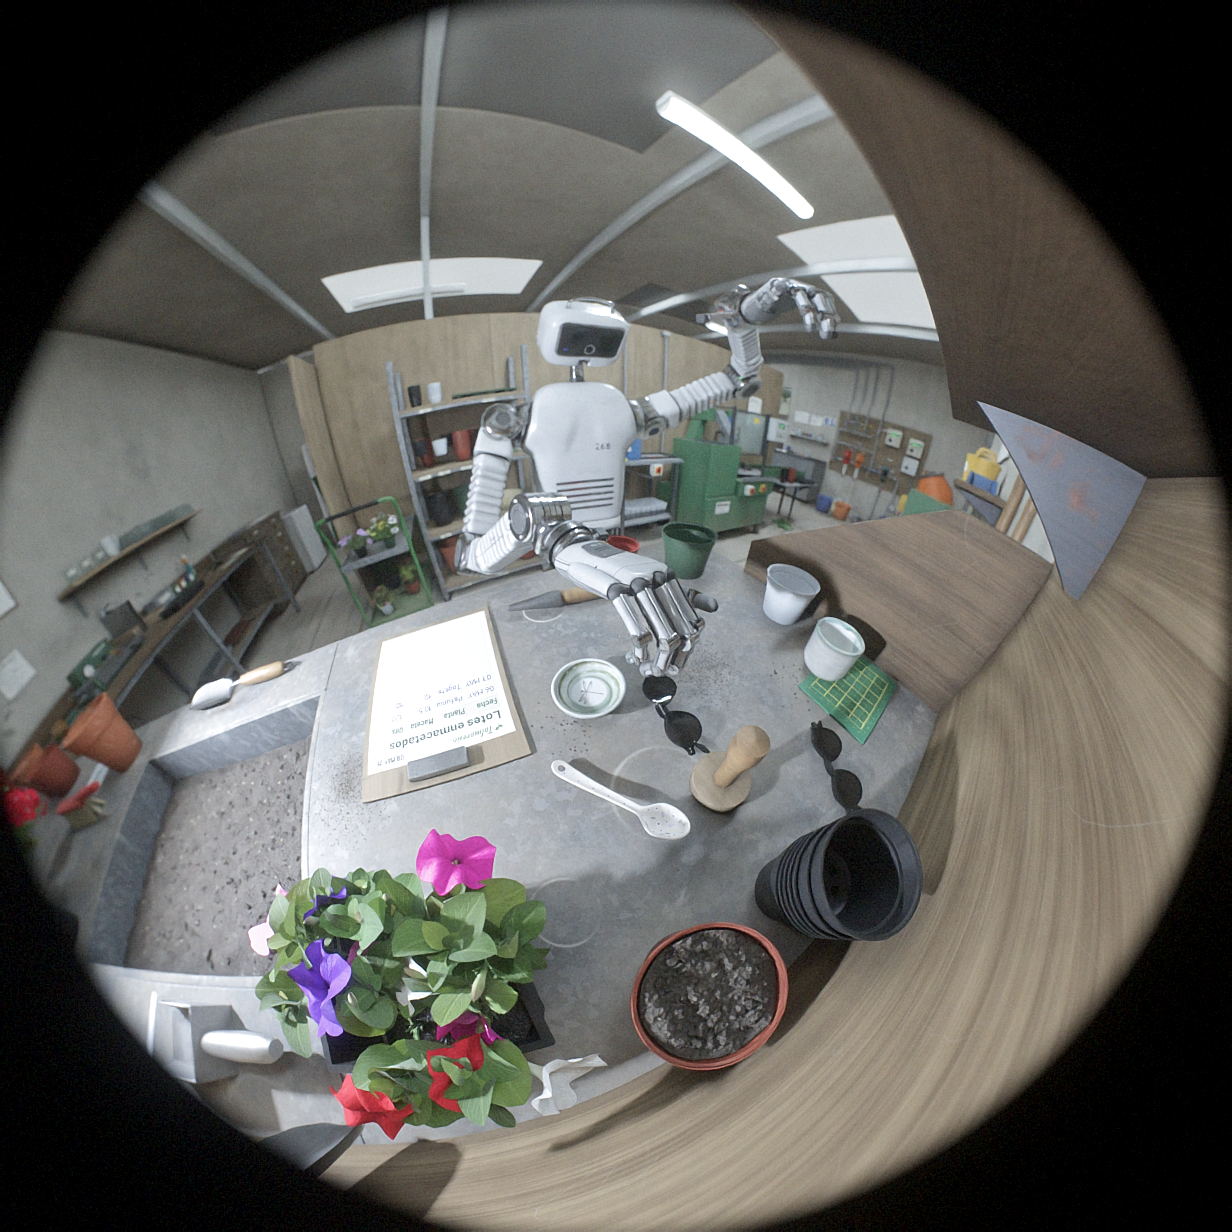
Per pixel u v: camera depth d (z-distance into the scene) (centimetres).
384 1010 5.1
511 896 14.4
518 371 173.4
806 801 24.7
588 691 37.6
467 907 11.5
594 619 50.7
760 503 283.4
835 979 7.3
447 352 140.5
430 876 13.4
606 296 265.0
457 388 160.4
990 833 6.5
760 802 25.6
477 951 9.0
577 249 150.6
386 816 23.1
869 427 319.3
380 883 11.7
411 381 140.6
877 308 138.5
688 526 63.0
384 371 126.2
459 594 214.9
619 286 234.0
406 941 8.4
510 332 151.2
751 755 20.3
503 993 7.8
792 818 23.5
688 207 86.4
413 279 145.4
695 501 256.1
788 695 36.7
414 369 136.5
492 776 28.8
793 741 31.0
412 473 157.0
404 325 113.3
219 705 28.2
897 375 235.8
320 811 21.2
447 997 6.6
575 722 34.9
